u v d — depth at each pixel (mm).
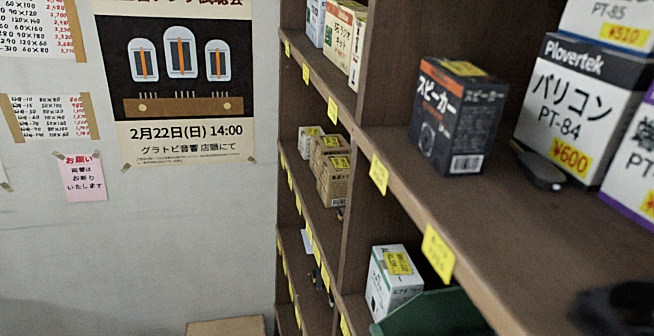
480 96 447
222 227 1415
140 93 1142
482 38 584
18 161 1149
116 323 1492
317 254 876
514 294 335
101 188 1240
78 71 1080
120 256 1368
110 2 1026
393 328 645
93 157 1192
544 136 531
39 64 1053
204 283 1509
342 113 659
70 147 1164
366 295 749
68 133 1145
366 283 758
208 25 1104
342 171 962
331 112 710
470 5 557
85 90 1105
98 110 1137
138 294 1457
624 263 379
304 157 1187
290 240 1387
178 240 1395
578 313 310
